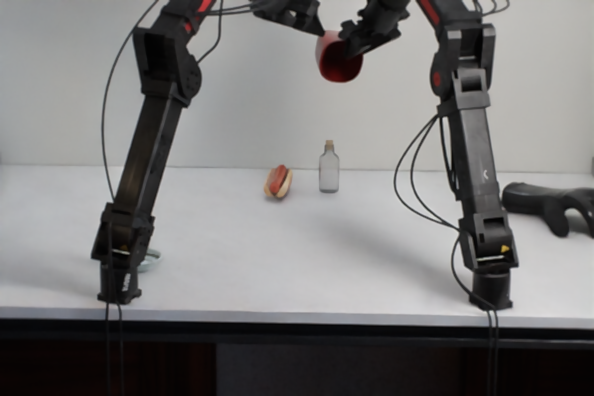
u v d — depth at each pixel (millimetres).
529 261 2959
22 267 2909
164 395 3773
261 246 3026
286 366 3788
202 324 2741
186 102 2789
